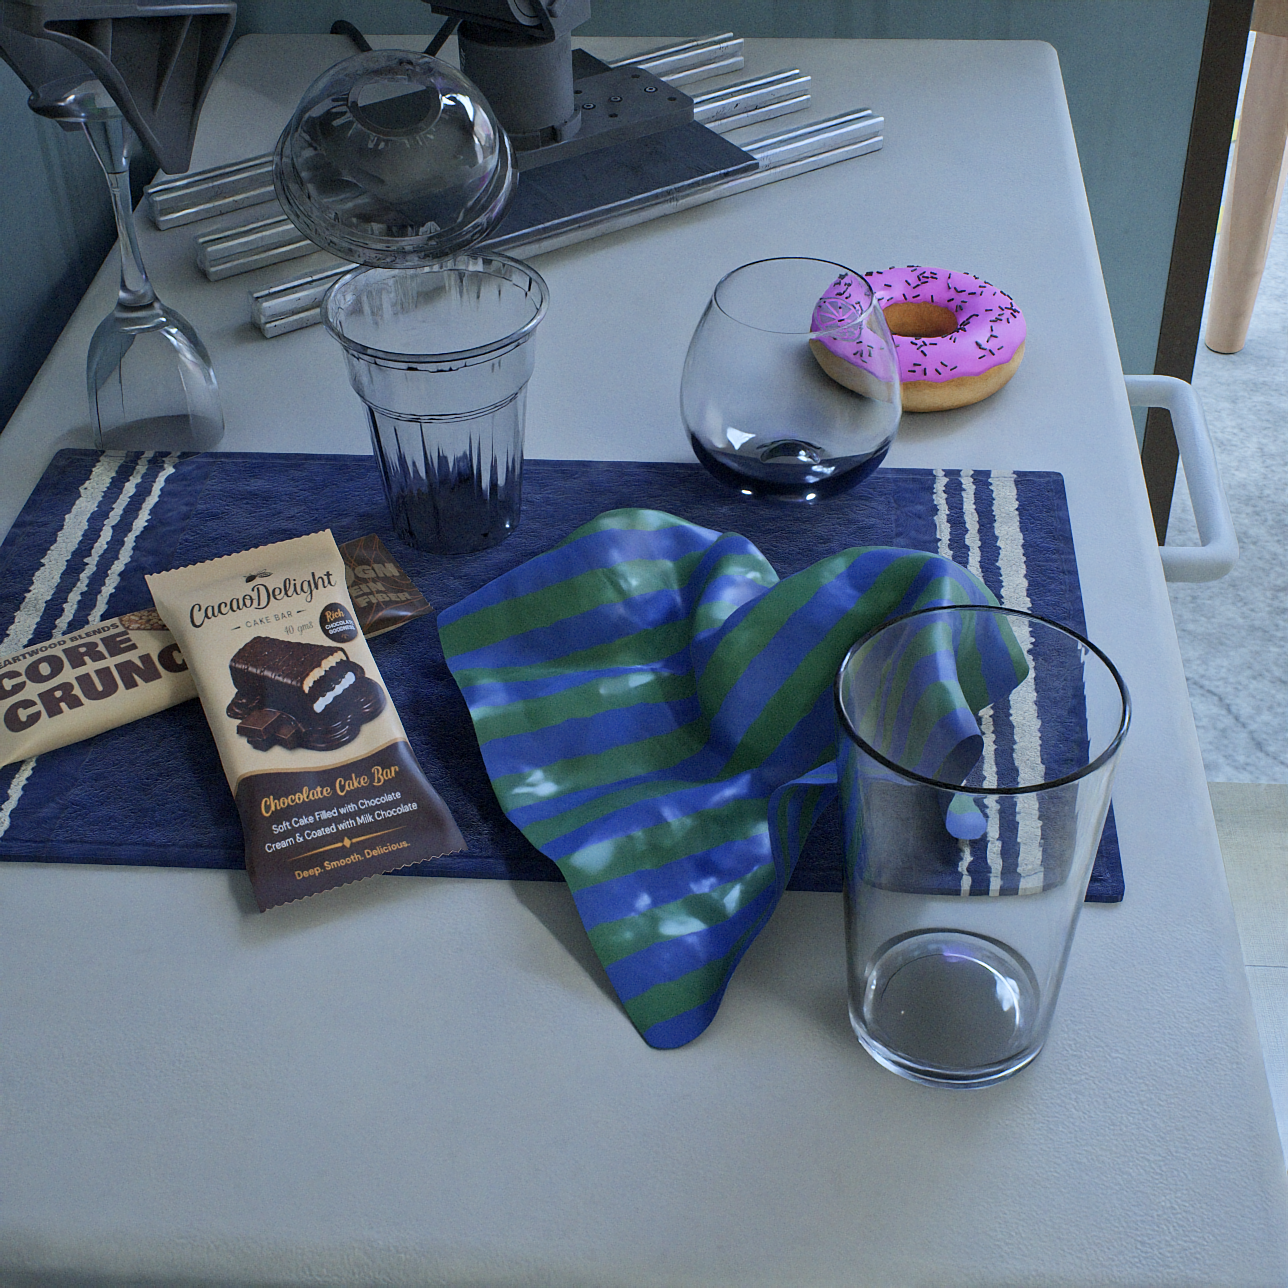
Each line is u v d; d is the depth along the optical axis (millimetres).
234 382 1019
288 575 815
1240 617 2229
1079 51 1422
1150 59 1422
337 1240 622
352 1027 688
